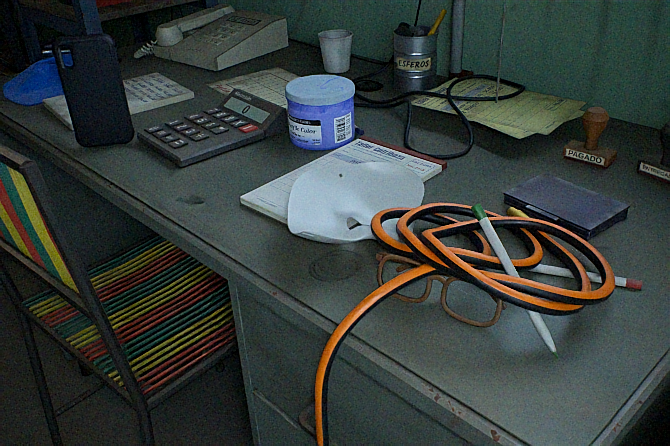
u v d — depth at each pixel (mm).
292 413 744
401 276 561
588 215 687
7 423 1481
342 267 649
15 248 940
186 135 913
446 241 682
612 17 906
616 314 569
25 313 1113
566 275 616
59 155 931
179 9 1706
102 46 864
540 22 987
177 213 759
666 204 728
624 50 912
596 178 789
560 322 563
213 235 713
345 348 566
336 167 731
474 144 890
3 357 1676
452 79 1038
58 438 1286
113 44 869
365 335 559
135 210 795
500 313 548
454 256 539
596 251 621
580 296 530
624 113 948
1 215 891
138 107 1049
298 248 683
